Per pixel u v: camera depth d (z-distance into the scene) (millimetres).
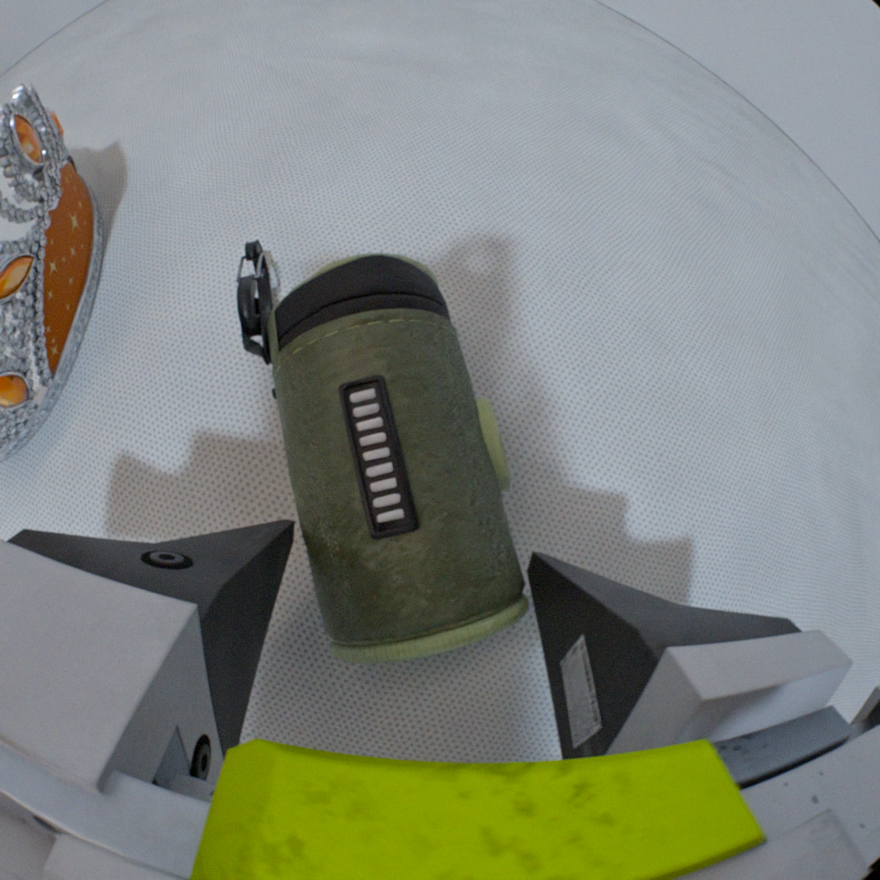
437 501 94
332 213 163
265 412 144
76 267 131
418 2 212
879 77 120
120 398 140
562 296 164
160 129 168
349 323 100
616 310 166
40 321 113
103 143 164
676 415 159
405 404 97
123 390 140
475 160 176
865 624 149
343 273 103
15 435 123
